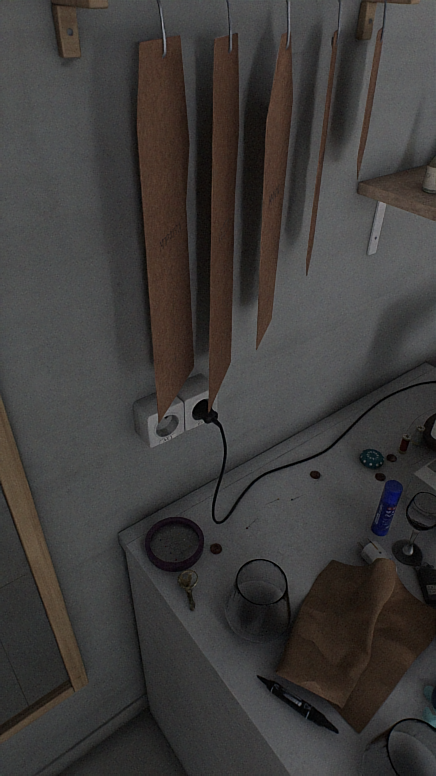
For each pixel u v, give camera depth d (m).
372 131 0.798
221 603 0.823
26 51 0.472
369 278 0.998
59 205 0.562
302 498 0.991
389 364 1.235
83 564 0.909
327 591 0.832
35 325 0.618
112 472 0.833
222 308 0.680
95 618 1.021
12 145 0.505
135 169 0.594
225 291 0.680
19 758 1.119
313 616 0.804
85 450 0.772
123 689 1.255
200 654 0.776
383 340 1.157
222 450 0.992
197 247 0.706
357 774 0.650
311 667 0.723
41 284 0.596
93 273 0.630
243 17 0.580
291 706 0.700
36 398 0.672
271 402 1.010
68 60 0.497
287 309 0.893
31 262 0.576
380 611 0.815
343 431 1.139
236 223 0.726
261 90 0.642
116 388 0.747
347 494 1.001
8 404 0.651
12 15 0.453
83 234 0.596
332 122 0.739
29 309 0.603
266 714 0.701
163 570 0.866
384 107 0.787
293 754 0.666
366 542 0.917
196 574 0.823
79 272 0.618
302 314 0.927
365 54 0.713
